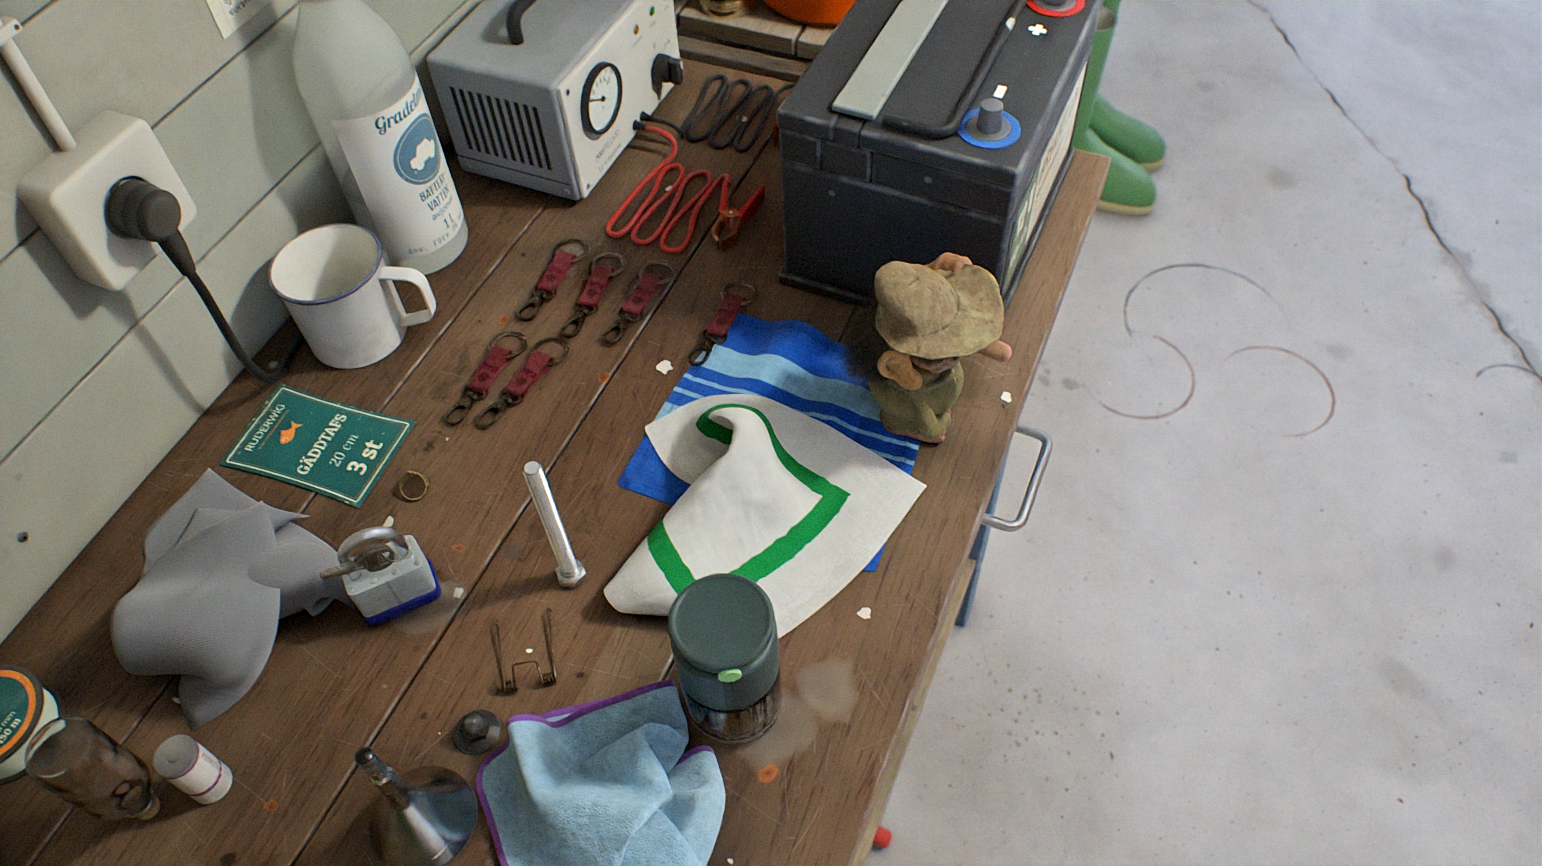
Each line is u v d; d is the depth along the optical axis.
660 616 0.718
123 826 0.644
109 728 0.682
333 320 0.811
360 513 0.775
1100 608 1.646
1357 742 1.503
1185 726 1.529
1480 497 1.735
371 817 0.637
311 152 0.860
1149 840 1.437
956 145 0.731
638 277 0.906
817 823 0.633
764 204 0.954
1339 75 2.413
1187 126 2.319
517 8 0.874
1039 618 1.640
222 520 0.720
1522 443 1.795
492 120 0.913
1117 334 1.972
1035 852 1.434
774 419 0.792
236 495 0.787
